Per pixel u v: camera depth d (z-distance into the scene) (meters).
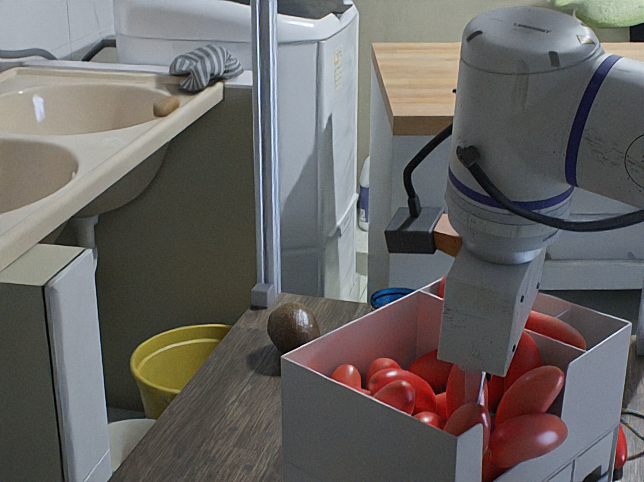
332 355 1.049
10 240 1.505
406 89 2.086
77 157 1.898
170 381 2.529
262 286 1.633
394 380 0.975
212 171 2.447
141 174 2.174
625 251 2.027
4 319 1.486
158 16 2.485
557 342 1.021
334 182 2.699
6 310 1.479
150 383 2.278
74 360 1.546
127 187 2.169
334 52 2.555
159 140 2.024
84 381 1.586
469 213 0.827
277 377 1.425
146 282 2.598
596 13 2.814
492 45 0.751
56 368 1.496
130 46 2.537
